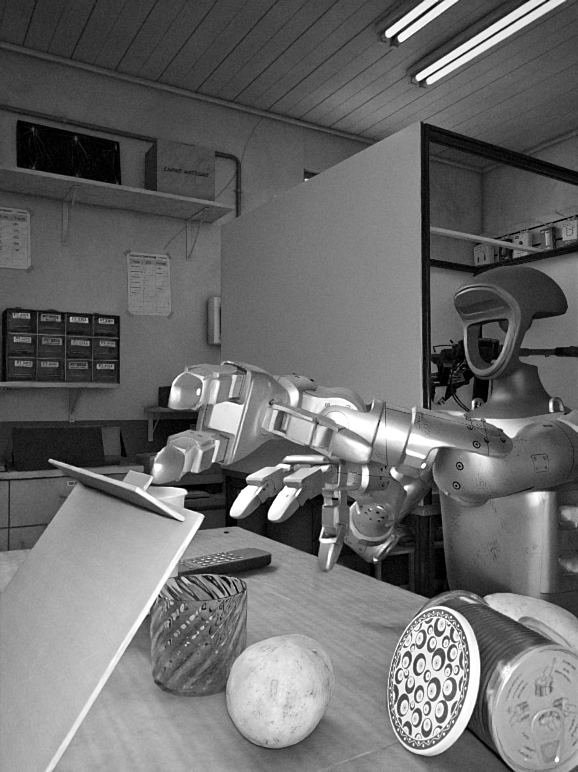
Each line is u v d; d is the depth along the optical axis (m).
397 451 0.599
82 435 2.506
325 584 0.864
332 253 1.890
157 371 3.067
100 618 0.312
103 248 2.952
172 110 3.144
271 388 0.558
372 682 0.559
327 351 1.903
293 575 0.909
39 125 2.765
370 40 2.732
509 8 2.457
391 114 3.432
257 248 2.276
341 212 1.856
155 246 3.080
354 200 1.805
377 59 2.882
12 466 2.524
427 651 0.471
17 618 0.394
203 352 3.192
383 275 1.694
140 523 0.347
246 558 0.923
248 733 0.431
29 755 0.280
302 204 2.032
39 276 2.806
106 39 2.725
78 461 2.468
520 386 0.823
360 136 3.705
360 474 0.765
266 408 0.560
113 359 2.876
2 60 2.754
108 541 0.364
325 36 2.702
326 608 0.762
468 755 0.443
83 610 0.332
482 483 0.593
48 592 0.383
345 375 1.827
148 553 0.318
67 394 2.852
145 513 0.351
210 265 3.225
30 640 0.358
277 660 0.439
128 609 0.297
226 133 3.292
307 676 0.439
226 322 2.475
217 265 3.244
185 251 3.158
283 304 2.120
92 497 0.432
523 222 3.857
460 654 0.438
